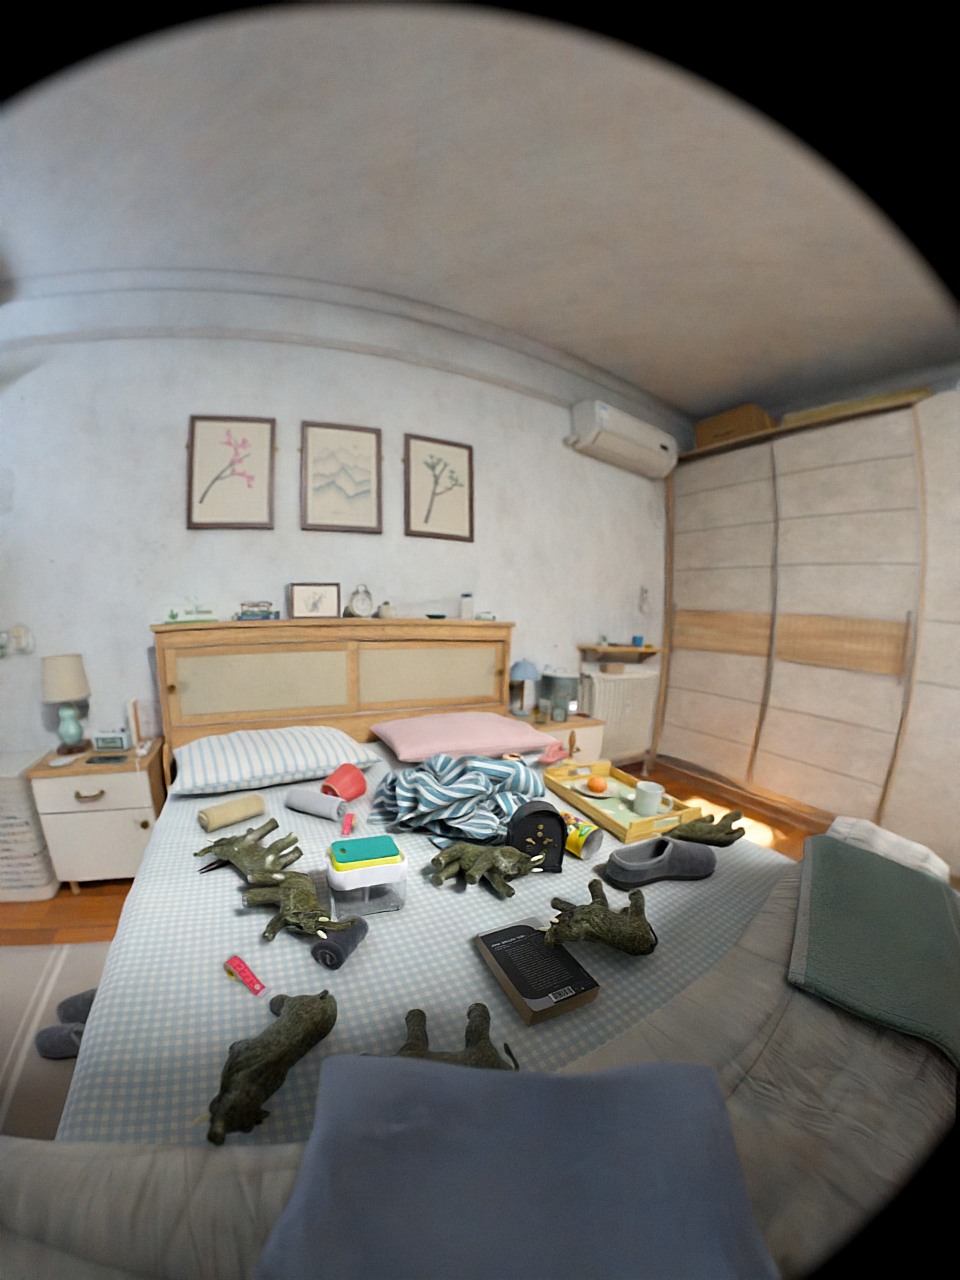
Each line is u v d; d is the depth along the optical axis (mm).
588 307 1435
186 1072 362
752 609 1934
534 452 1988
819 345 1110
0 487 1260
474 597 2049
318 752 1267
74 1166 169
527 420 1936
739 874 673
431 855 862
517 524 2043
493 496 1968
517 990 461
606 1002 451
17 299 1041
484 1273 117
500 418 1887
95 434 1350
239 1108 260
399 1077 220
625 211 836
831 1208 85
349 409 1659
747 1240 82
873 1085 149
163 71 360
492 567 2047
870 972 250
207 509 1569
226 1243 139
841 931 317
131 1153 195
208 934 601
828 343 1066
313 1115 328
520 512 2034
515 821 767
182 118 529
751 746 2007
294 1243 123
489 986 507
